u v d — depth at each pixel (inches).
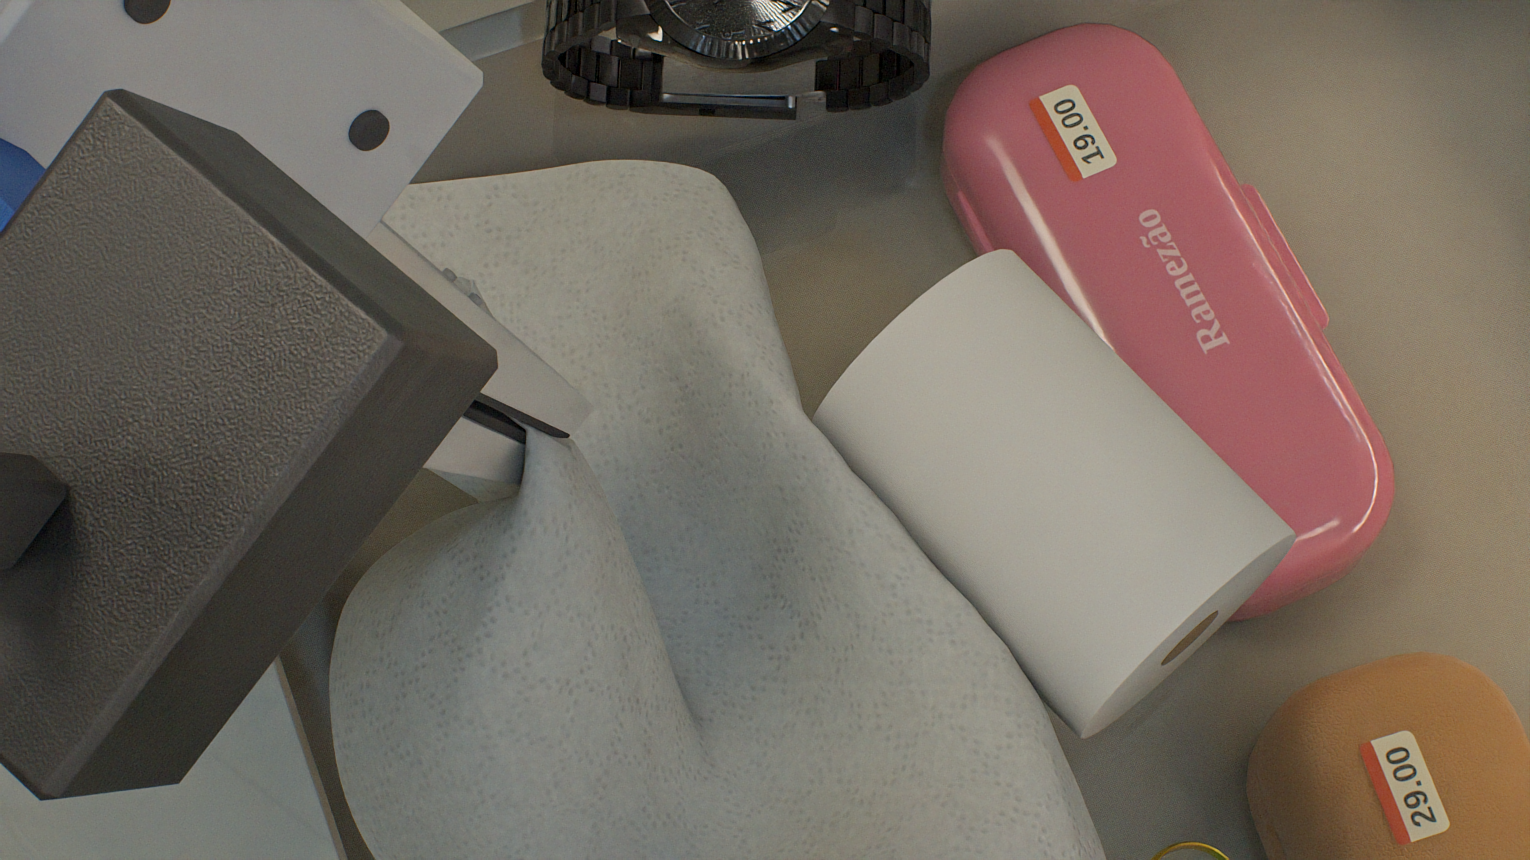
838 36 22.41
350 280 11.85
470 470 19.52
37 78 14.01
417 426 12.52
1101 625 20.55
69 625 12.00
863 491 21.31
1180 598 20.40
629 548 22.73
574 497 19.84
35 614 12.04
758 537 22.08
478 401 19.57
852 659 21.56
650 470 22.76
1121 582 20.50
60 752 11.97
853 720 21.53
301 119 15.31
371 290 11.99
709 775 21.55
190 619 11.91
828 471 21.31
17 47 13.82
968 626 21.08
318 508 12.21
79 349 12.07
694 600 22.49
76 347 12.08
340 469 12.11
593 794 20.38
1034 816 20.66
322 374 11.77
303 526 12.21
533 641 19.90
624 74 24.22
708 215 23.03
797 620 21.96
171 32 14.38
